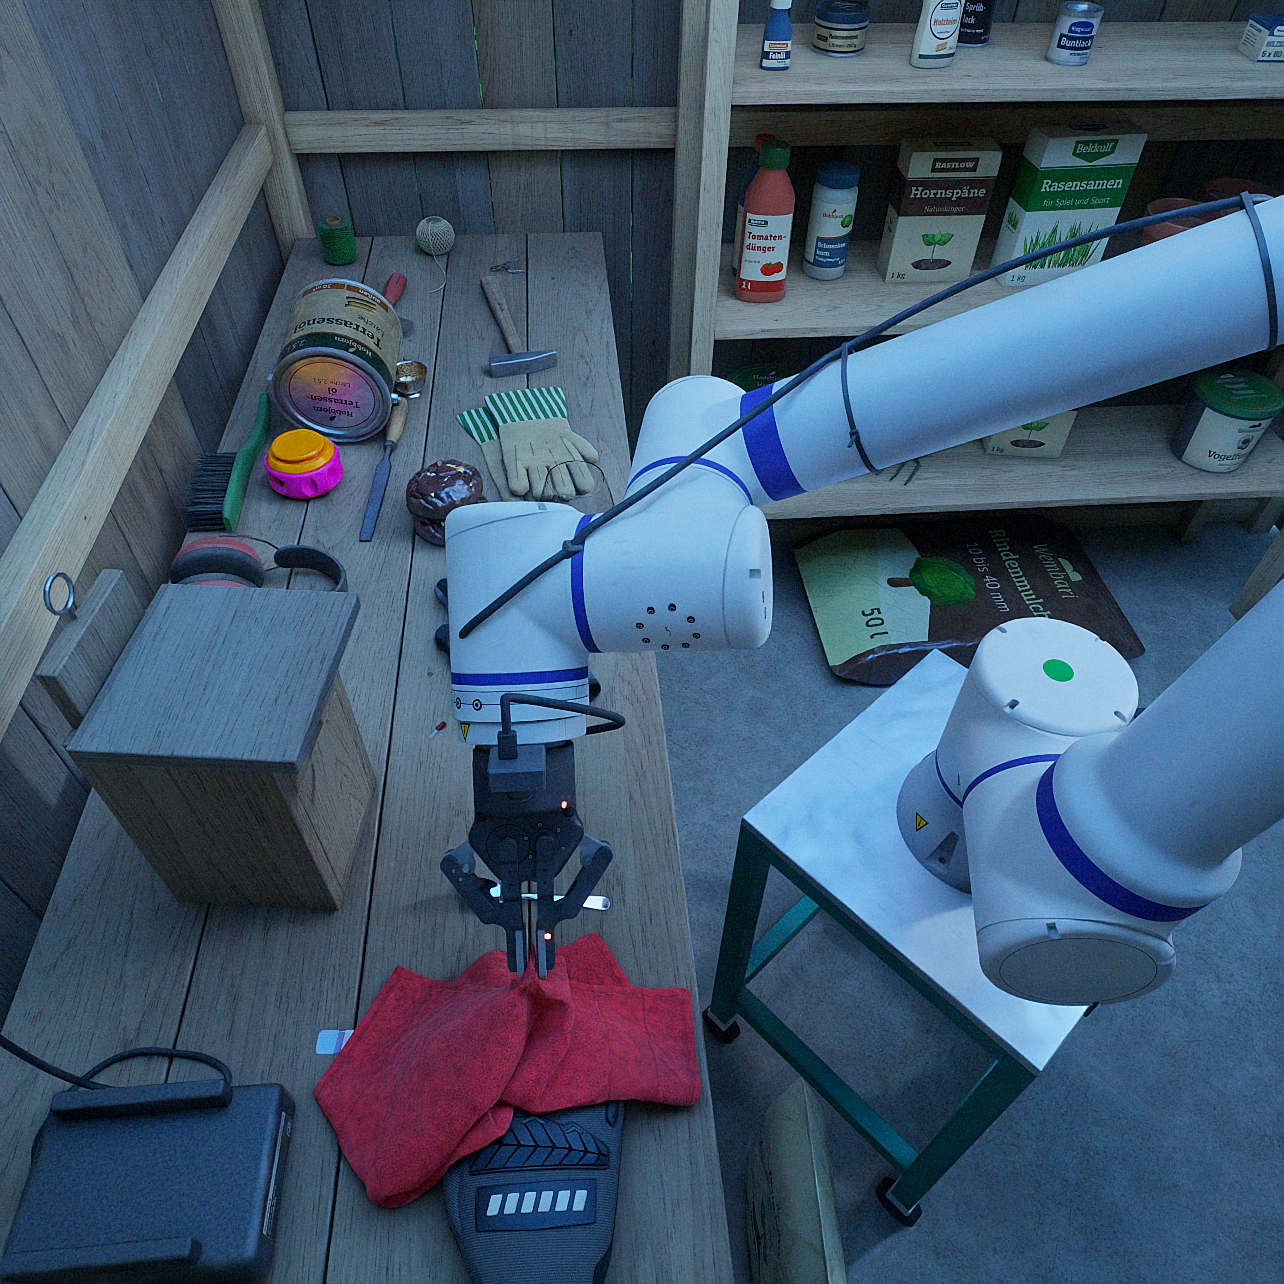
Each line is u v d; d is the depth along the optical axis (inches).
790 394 26.64
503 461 51.30
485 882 34.12
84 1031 30.51
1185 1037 65.33
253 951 32.44
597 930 33.20
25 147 37.32
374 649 42.07
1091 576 93.01
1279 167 75.23
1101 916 29.63
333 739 31.99
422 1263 26.37
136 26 48.20
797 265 71.80
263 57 61.41
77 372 40.36
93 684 27.08
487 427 53.25
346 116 65.29
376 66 64.36
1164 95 56.31
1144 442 85.29
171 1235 25.03
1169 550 100.34
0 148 35.63
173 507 49.34
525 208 72.24
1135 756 27.98
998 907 32.01
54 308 38.81
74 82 41.45
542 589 24.95
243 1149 26.47
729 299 67.95
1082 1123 61.42
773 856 44.73
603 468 51.44
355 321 49.46
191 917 33.25
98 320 42.44
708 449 25.73
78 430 39.63
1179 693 26.79
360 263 67.30
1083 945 30.50
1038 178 64.37
